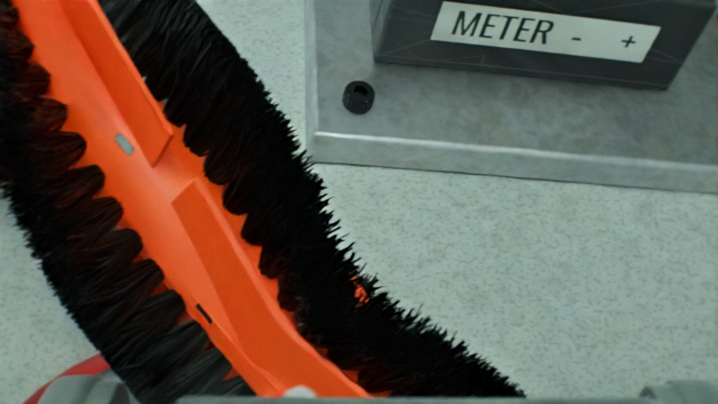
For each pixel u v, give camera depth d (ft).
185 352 0.501
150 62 0.525
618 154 0.838
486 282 0.792
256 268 0.499
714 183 0.862
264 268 0.490
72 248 0.475
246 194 0.491
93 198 0.527
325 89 0.820
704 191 0.871
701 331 0.803
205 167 0.507
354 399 0.217
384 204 0.814
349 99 0.803
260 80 0.513
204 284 0.498
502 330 0.773
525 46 0.831
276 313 0.468
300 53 0.879
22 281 0.726
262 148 0.477
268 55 0.872
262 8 0.898
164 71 0.517
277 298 0.495
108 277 0.491
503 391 0.480
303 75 0.867
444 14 0.800
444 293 0.781
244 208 0.499
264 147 0.476
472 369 0.487
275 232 0.462
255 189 0.485
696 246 0.845
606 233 0.836
